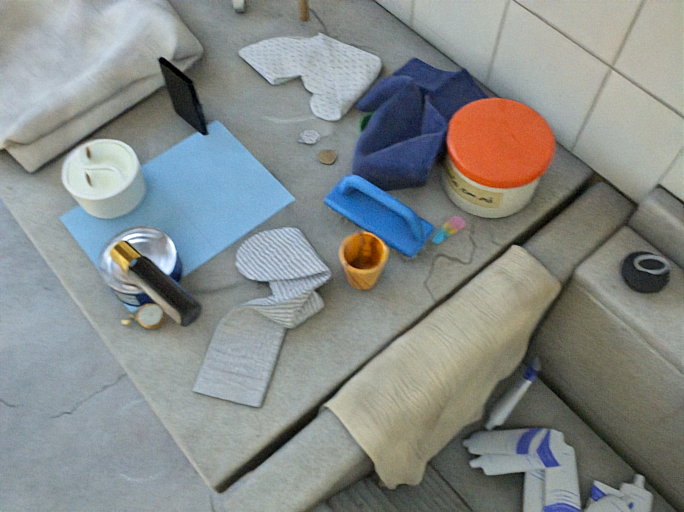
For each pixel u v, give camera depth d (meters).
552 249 0.773
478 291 0.741
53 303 1.692
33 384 1.588
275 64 0.911
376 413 0.671
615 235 0.784
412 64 0.913
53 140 0.827
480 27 0.834
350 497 0.729
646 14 0.639
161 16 0.860
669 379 0.742
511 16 0.781
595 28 0.696
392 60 0.923
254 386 0.690
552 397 0.992
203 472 0.653
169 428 0.676
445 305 0.736
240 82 0.905
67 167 0.772
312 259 0.749
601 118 0.764
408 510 0.777
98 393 1.575
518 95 0.854
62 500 1.457
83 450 1.510
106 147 0.787
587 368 0.870
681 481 0.852
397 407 0.676
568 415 0.978
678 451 0.815
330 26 0.957
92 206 0.765
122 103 0.865
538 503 0.891
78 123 0.840
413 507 0.795
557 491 0.888
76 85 0.828
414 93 0.787
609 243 0.778
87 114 0.844
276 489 0.644
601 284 0.751
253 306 0.705
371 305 0.740
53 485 1.473
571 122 0.807
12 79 0.897
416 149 0.752
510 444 0.884
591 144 0.802
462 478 0.936
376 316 0.733
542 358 0.954
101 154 0.782
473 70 0.896
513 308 0.729
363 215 0.760
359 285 0.733
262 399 0.685
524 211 0.799
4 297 1.702
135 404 1.562
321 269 0.735
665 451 0.839
